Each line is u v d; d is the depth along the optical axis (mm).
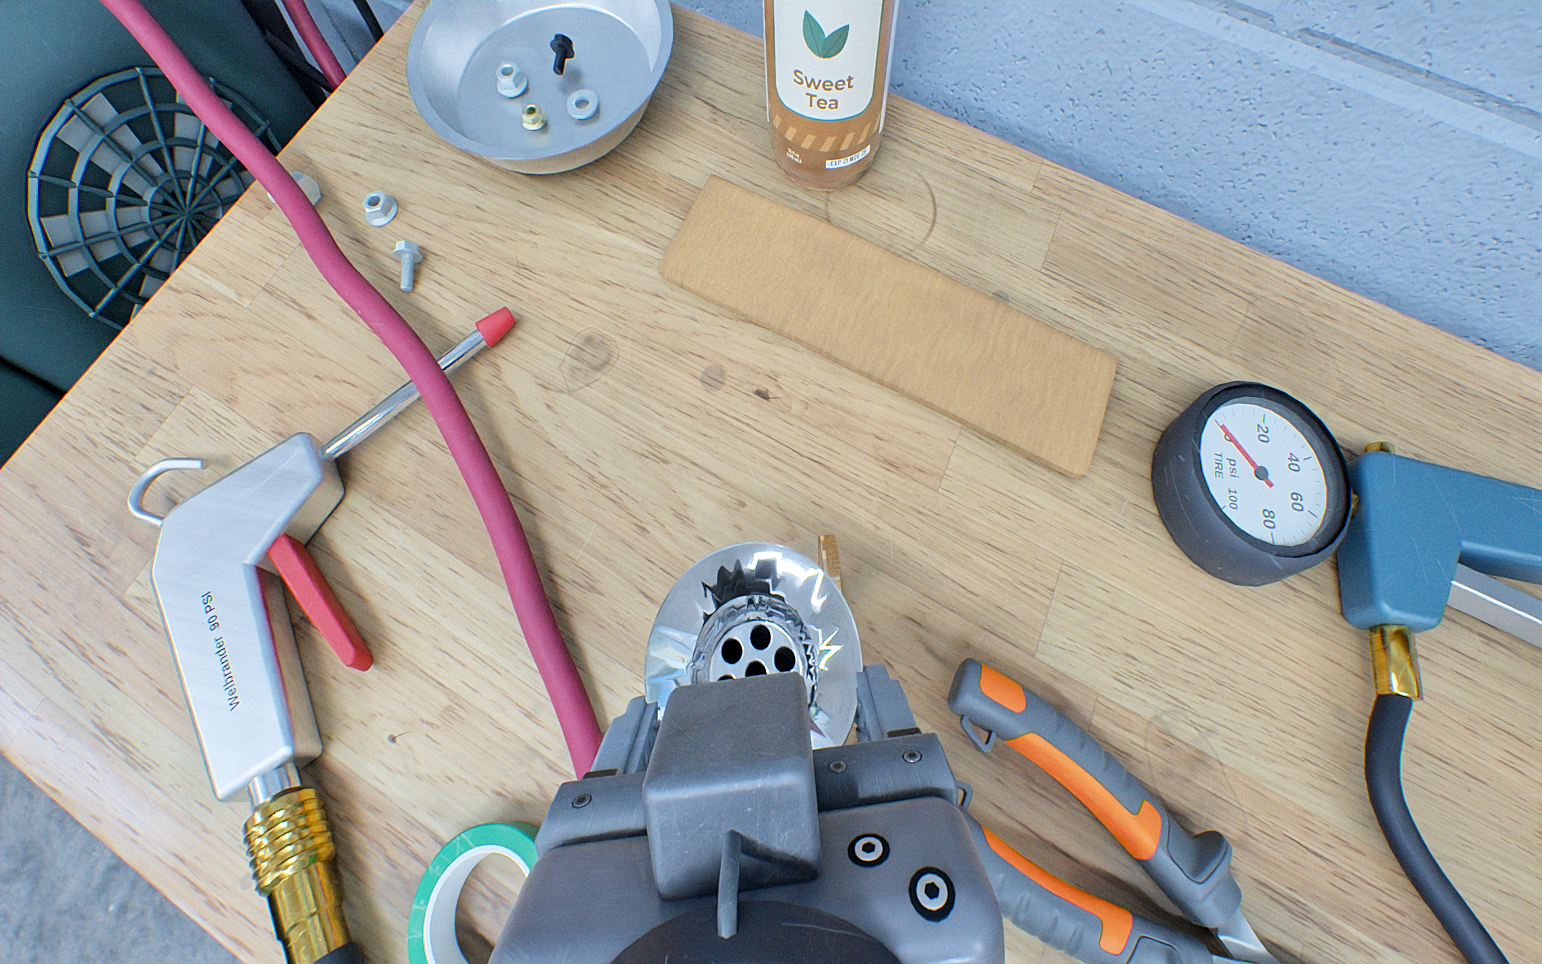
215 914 257
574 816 149
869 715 187
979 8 365
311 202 367
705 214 364
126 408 332
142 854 264
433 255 362
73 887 1093
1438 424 323
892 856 125
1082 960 235
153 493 317
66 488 318
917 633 292
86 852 1111
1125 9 330
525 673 287
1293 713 279
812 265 351
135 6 352
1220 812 266
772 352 340
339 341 344
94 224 404
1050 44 361
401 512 312
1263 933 252
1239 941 243
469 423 306
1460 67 282
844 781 149
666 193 375
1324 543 274
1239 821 265
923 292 344
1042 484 315
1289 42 308
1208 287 351
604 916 120
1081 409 322
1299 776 270
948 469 318
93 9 378
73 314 413
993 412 321
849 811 139
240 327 348
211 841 266
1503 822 264
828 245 355
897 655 289
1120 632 291
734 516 311
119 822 268
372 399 333
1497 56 274
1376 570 275
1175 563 301
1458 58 280
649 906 121
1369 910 254
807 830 120
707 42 416
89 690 286
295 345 344
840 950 104
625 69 391
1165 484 299
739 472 318
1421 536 279
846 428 325
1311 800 267
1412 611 268
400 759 276
